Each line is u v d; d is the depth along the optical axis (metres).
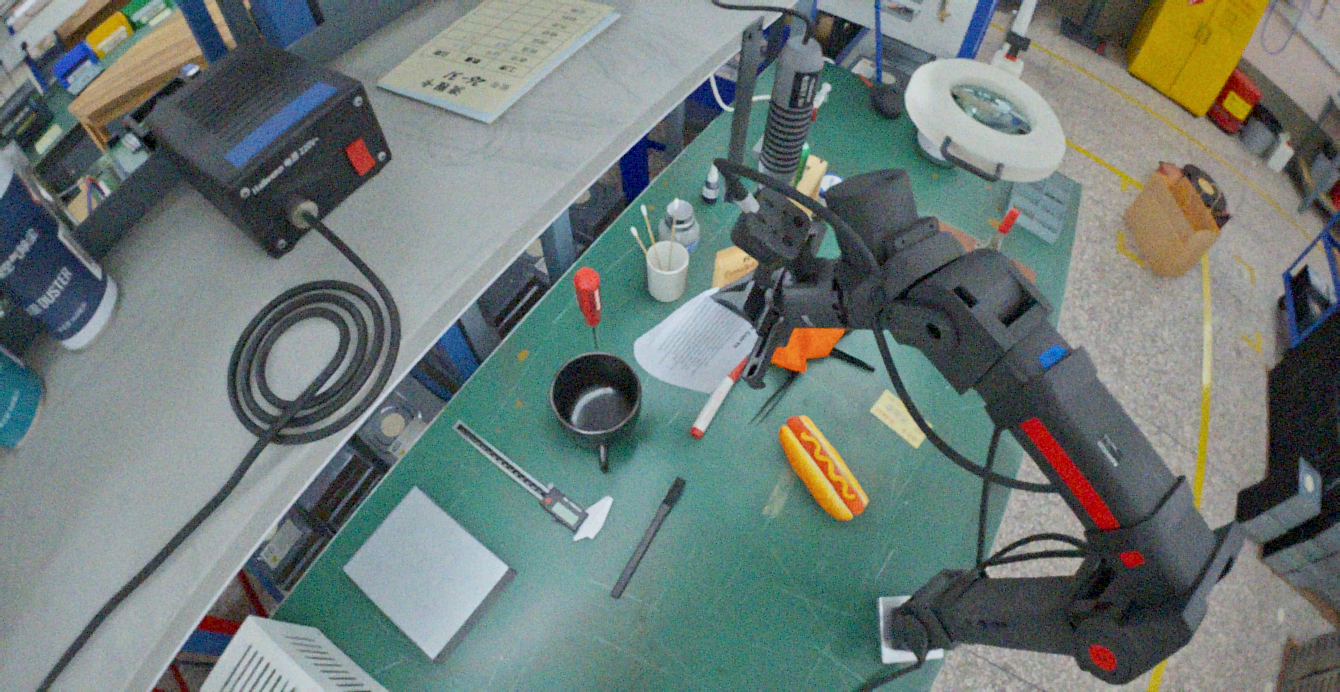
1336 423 1.040
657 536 0.698
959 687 1.191
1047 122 0.611
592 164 0.312
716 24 0.383
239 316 0.258
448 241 0.279
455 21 0.395
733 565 0.678
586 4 0.394
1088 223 1.984
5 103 1.210
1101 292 1.805
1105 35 2.800
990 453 0.454
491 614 0.647
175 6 1.655
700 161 1.034
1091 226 1.976
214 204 0.279
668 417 0.780
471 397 0.796
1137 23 2.691
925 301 0.336
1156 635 0.228
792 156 0.455
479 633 0.635
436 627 0.602
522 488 0.730
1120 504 0.253
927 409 0.779
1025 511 1.416
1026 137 0.596
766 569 0.674
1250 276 1.872
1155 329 1.721
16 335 0.240
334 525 1.229
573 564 0.680
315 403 0.230
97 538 0.195
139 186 0.291
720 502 0.719
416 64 0.359
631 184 1.711
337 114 0.254
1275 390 1.507
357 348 0.242
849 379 0.806
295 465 0.220
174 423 0.227
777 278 0.460
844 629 0.633
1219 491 1.385
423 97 0.338
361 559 0.639
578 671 0.614
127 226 0.295
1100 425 0.272
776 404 0.788
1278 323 1.736
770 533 0.697
